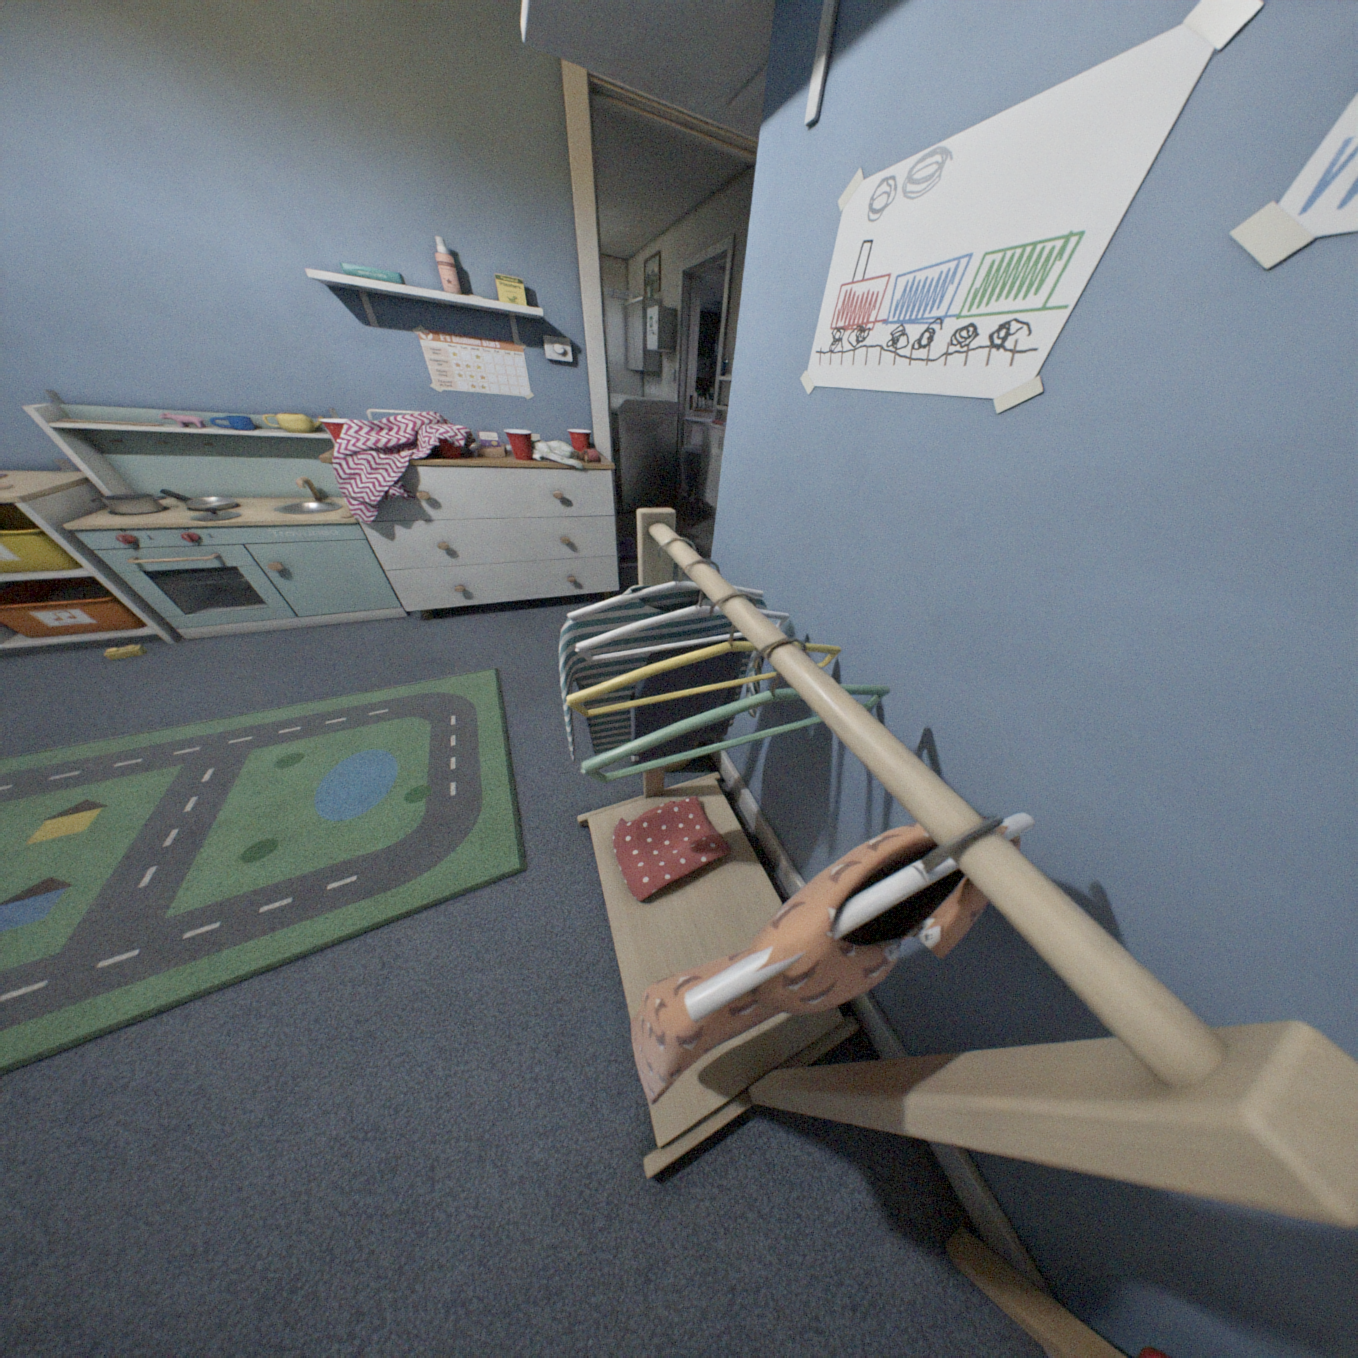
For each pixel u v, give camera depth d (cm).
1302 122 18.6
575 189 125.0
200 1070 57.7
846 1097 29.4
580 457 149.0
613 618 48.1
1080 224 25.8
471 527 142.1
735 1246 50.0
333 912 75.0
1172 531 25.0
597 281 140.8
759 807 94.8
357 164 107.7
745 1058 61.0
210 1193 49.6
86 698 111.9
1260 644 22.8
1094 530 28.4
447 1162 53.2
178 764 97.3
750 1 45.7
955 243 32.6
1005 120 28.2
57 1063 57.0
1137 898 30.5
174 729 105.6
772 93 47.1
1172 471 24.5
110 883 75.4
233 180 102.1
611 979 71.0
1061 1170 41.2
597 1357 43.6
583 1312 45.6
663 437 304.2
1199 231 21.8
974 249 31.5
